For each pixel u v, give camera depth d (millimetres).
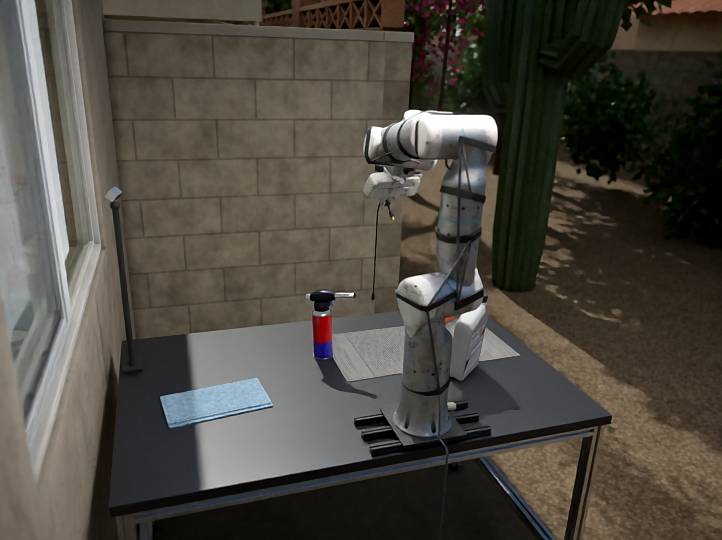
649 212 7532
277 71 3116
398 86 3328
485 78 4990
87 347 1625
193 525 2396
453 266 1467
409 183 2027
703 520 2548
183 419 1677
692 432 3144
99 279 1986
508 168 4620
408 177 2016
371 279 3682
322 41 3131
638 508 2603
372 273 3670
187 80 3005
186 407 1732
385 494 2597
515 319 4398
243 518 2439
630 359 3876
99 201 2187
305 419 1710
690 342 4135
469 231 1470
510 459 2888
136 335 3368
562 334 4189
